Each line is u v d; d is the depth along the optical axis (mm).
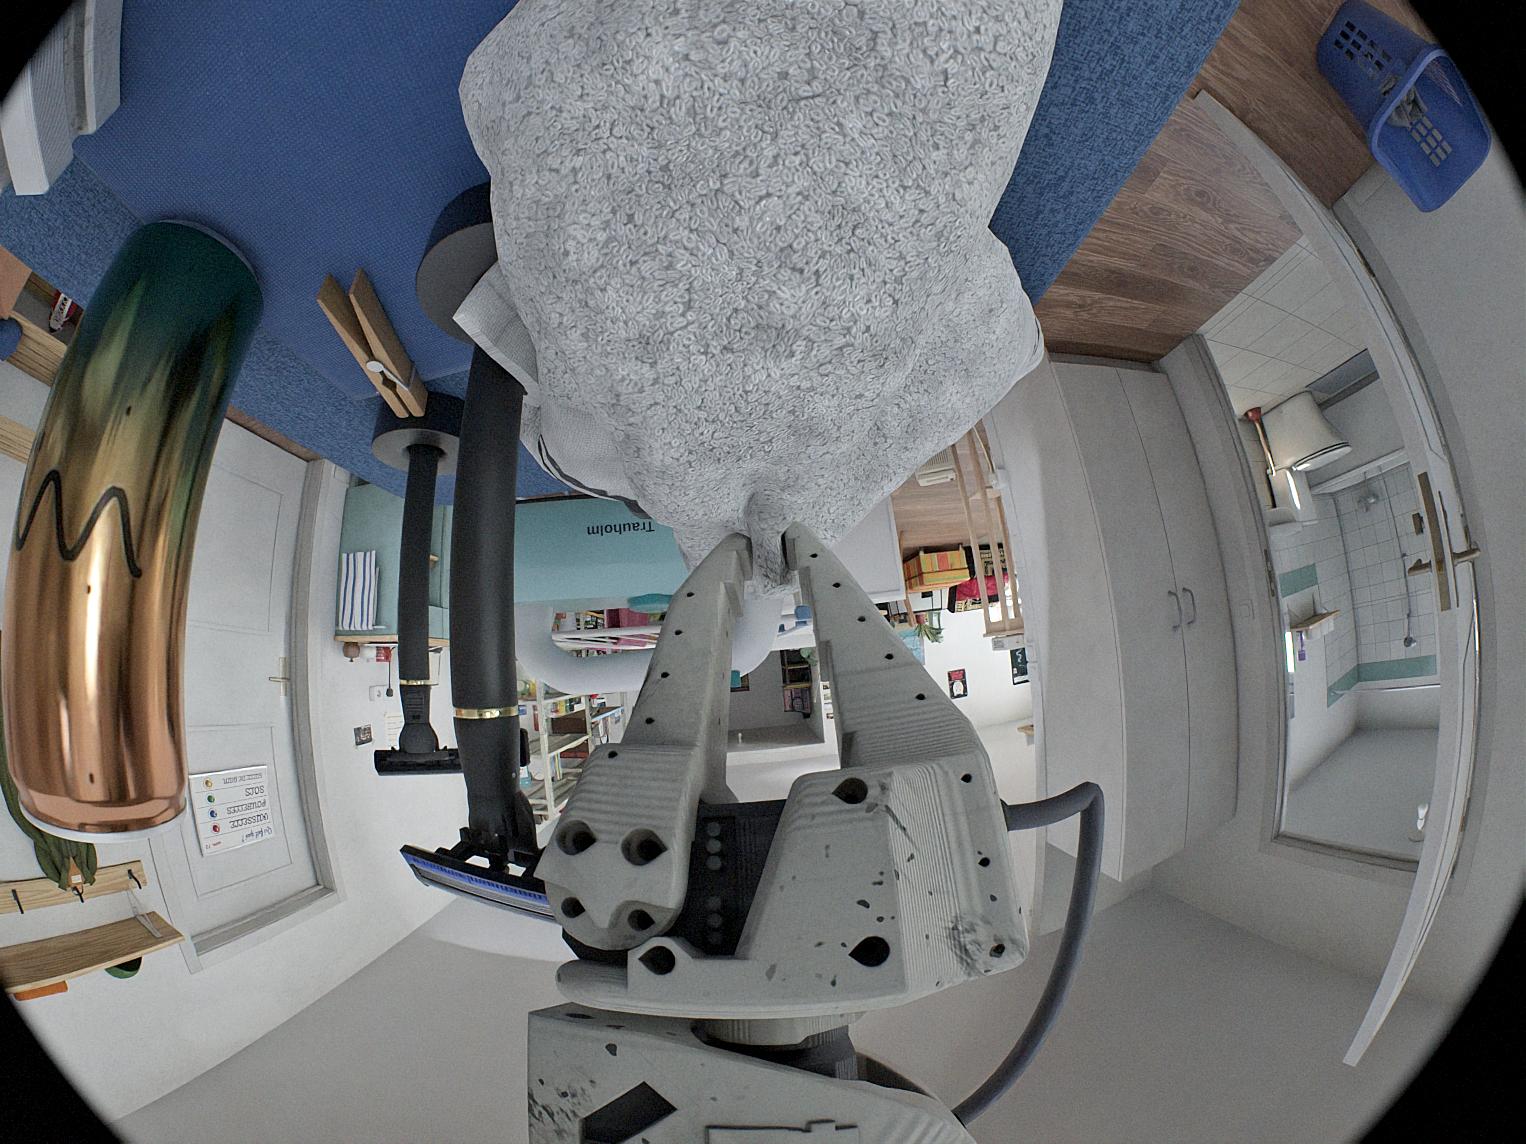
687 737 78
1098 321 1340
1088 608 1435
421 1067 789
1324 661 1664
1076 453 1439
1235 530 1248
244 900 883
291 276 86
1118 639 1270
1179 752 1169
